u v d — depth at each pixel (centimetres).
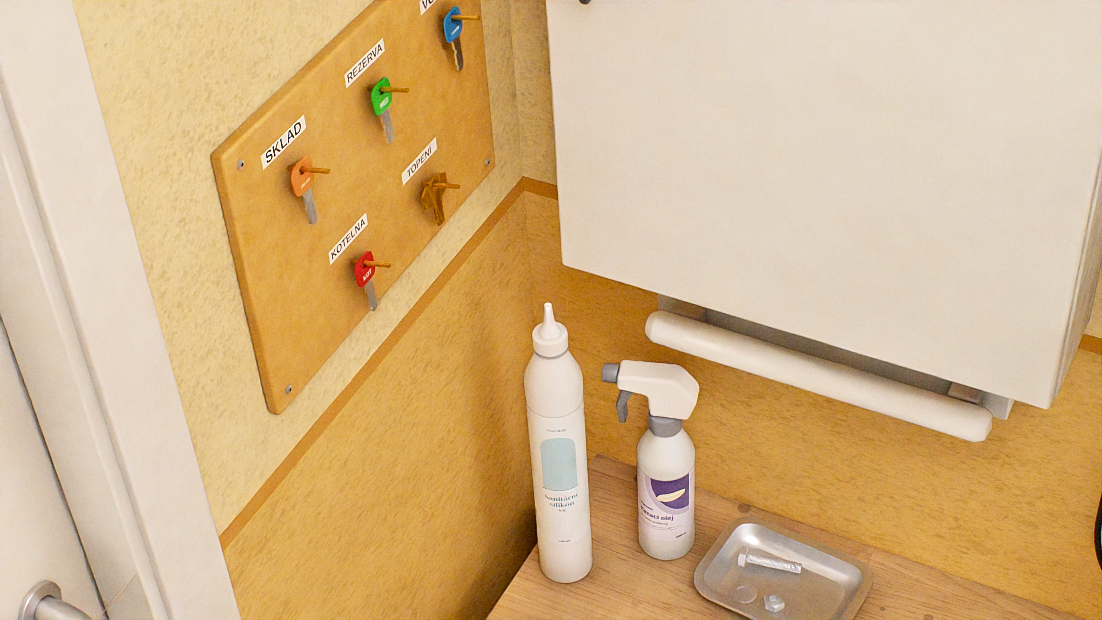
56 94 92.3
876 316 127.1
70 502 112.3
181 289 109.9
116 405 105.0
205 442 117.5
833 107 117.1
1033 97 109.1
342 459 136.2
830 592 156.3
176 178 106.1
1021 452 144.2
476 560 166.9
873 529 159.0
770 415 156.0
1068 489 144.3
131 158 101.6
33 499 110.4
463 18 126.6
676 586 158.1
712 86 120.9
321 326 124.9
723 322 147.8
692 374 157.5
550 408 143.6
